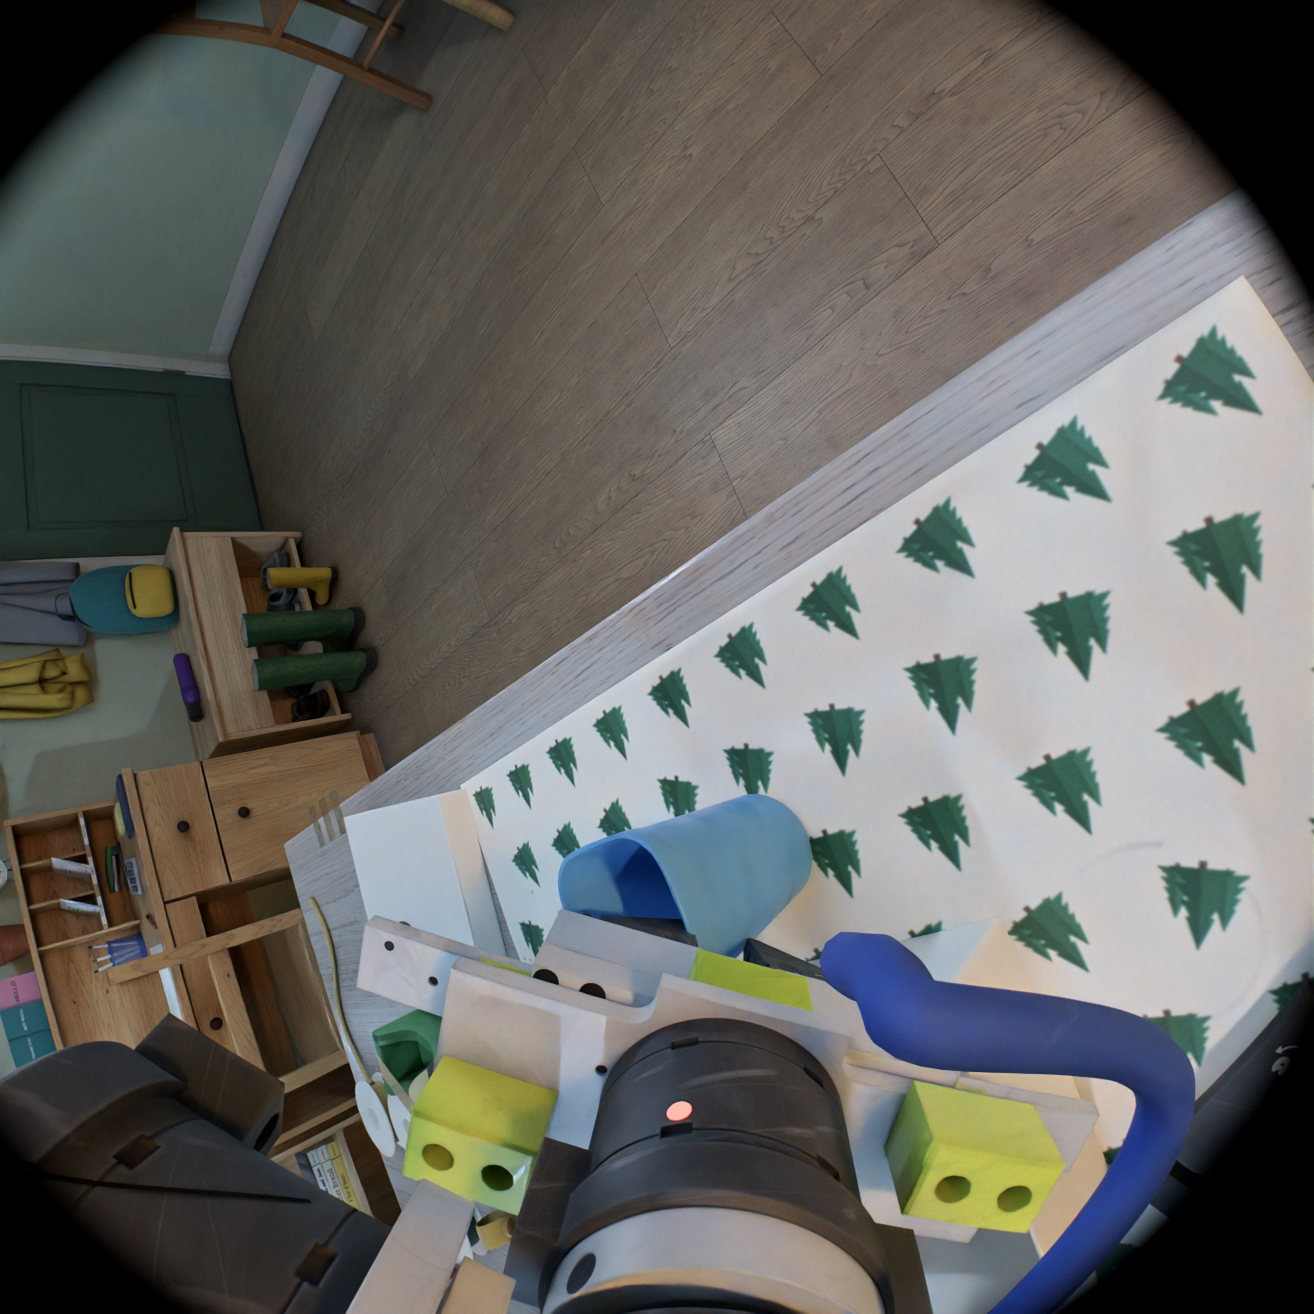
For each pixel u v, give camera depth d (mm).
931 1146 124
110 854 1886
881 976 58
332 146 2061
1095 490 209
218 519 2646
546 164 1380
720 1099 122
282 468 2558
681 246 1170
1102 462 206
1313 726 171
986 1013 54
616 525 1358
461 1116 141
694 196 1137
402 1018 566
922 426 247
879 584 265
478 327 1602
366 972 182
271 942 1863
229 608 2202
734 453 1147
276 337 2499
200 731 2156
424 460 1830
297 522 2501
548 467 1481
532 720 432
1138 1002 212
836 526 276
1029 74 747
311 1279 65
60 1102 66
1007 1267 206
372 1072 711
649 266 1225
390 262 1858
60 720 2028
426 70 1655
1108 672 213
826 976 77
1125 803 212
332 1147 1847
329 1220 74
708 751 335
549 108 1354
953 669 249
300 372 2360
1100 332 201
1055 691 225
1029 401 220
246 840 1811
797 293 1031
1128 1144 71
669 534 1266
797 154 994
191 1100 88
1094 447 207
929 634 254
